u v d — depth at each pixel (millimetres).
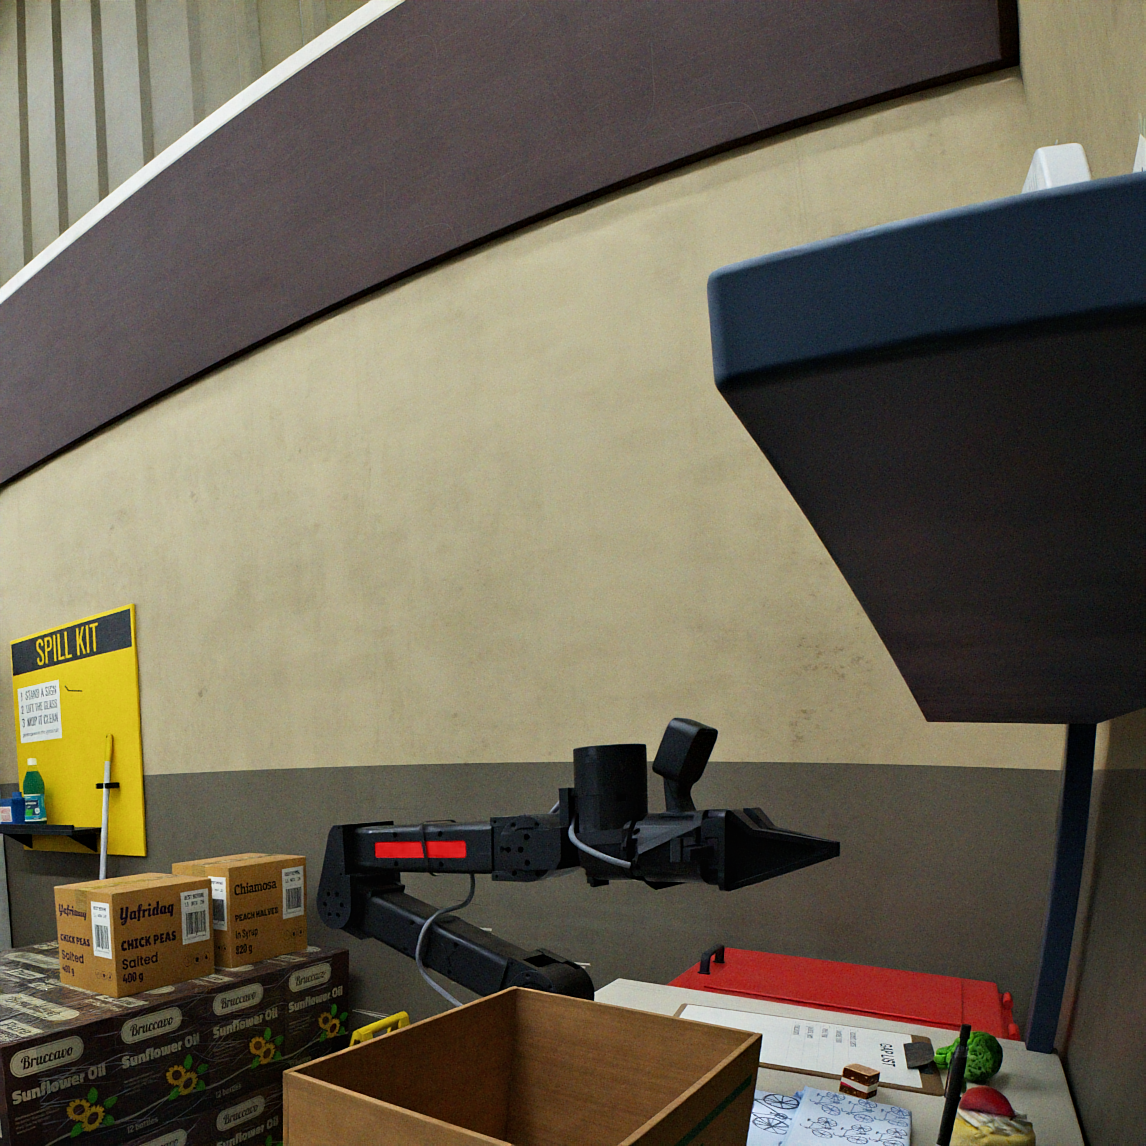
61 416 2781
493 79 1432
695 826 587
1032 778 1096
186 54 2080
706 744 599
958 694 526
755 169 1160
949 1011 1017
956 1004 1044
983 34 798
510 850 736
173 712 2676
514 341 1610
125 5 2234
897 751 1255
